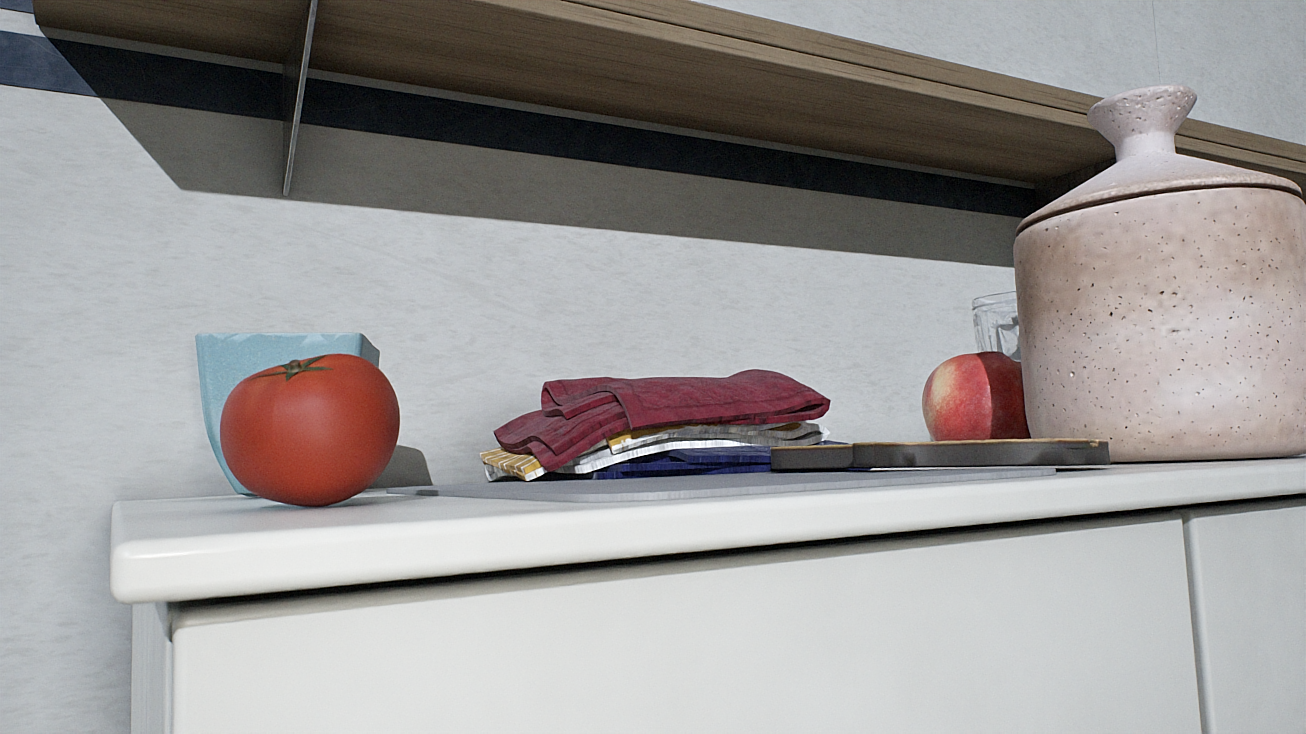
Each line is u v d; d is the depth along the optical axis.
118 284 0.628
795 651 0.304
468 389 0.737
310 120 0.699
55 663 0.589
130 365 0.626
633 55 0.699
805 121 0.853
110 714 0.601
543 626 0.264
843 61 0.761
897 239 0.975
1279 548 0.443
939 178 1.013
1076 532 0.375
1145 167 0.551
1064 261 0.549
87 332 0.616
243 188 0.672
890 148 0.939
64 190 0.618
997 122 0.875
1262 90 1.352
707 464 0.559
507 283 0.762
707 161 0.869
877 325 0.950
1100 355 0.530
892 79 0.784
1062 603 0.367
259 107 0.682
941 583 0.338
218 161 0.666
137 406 0.626
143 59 0.649
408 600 0.247
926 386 0.697
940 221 1.009
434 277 0.733
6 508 0.585
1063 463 0.431
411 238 0.727
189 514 0.338
